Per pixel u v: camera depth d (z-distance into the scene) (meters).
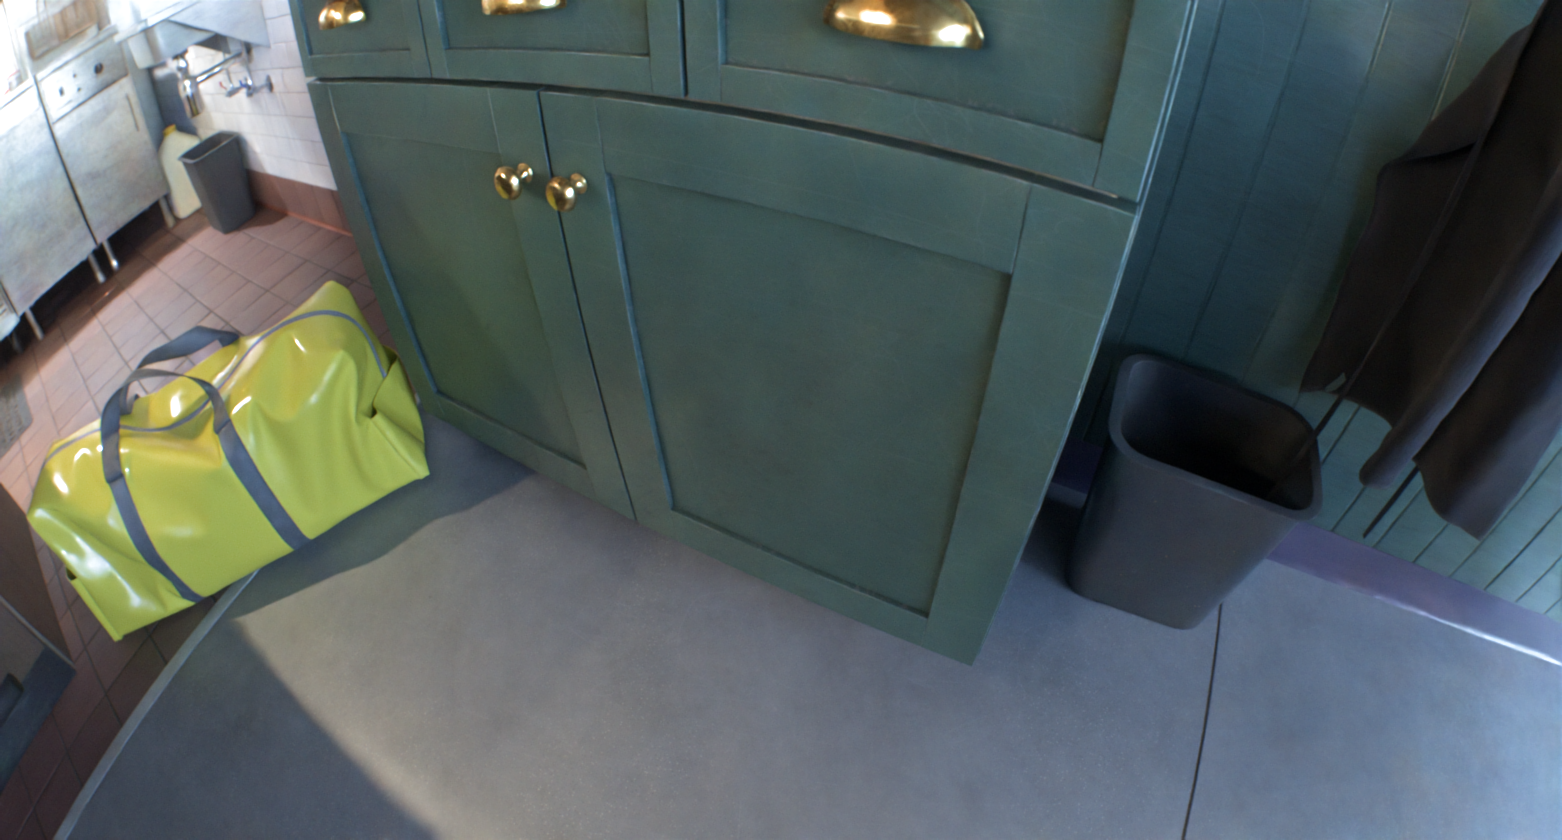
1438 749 0.785
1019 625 0.961
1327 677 0.894
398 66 0.557
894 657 0.918
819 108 0.437
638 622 0.925
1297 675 0.900
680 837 0.722
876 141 0.442
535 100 0.523
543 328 0.737
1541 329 0.506
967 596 0.727
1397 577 0.958
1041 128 0.387
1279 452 0.869
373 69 0.574
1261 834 0.729
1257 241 0.757
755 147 0.477
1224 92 0.663
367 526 0.982
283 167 1.615
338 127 0.665
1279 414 0.850
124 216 1.516
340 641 0.830
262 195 1.805
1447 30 0.483
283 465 0.826
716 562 1.006
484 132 0.573
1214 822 0.748
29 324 1.347
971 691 0.887
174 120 1.853
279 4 1.146
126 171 1.459
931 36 0.354
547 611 0.921
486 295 0.761
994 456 0.579
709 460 0.775
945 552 0.706
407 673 0.818
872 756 0.817
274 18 1.187
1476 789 0.724
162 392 0.766
